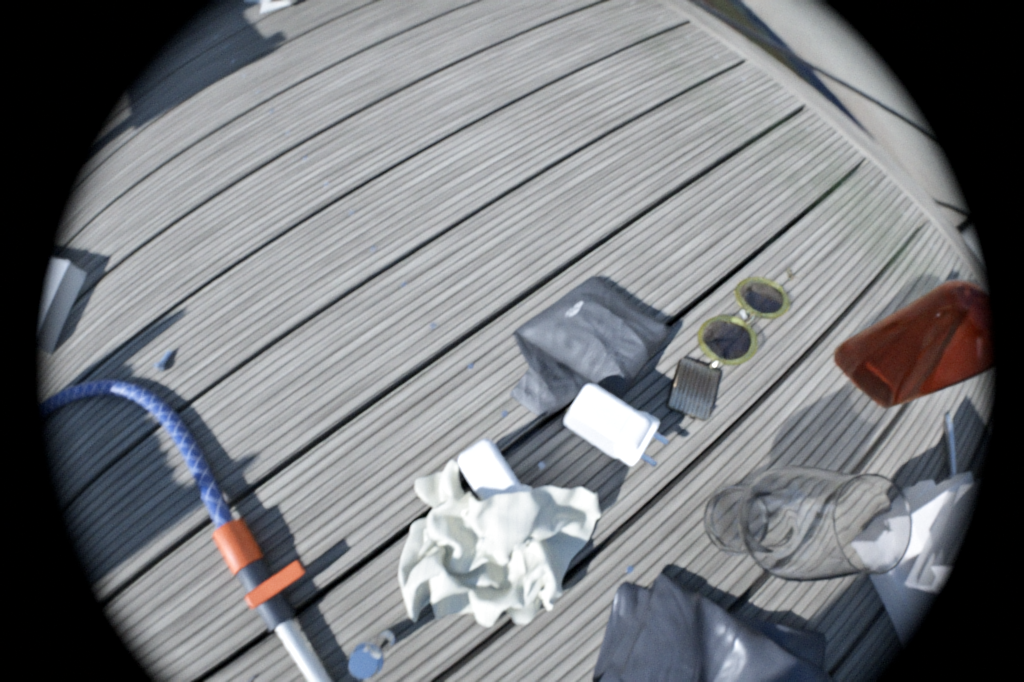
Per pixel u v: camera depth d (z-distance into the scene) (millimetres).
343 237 483
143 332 453
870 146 552
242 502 387
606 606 364
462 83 568
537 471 402
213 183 511
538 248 480
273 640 349
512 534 324
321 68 583
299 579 367
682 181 515
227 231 487
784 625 356
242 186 509
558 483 398
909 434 414
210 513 364
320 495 392
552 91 564
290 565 343
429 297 459
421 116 546
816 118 565
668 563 375
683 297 462
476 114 548
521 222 491
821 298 466
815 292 468
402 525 385
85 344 438
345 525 383
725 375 434
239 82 578
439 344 441
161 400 406
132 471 393
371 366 433
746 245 486
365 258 474
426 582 351
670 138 538
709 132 545
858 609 358
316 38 609
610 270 472
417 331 446
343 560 373
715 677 331
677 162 525
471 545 358
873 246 492
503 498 321
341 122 553
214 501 365
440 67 581
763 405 424
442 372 432
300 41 608
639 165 522
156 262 474
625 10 637
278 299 457
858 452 408
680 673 318
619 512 390
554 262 474
